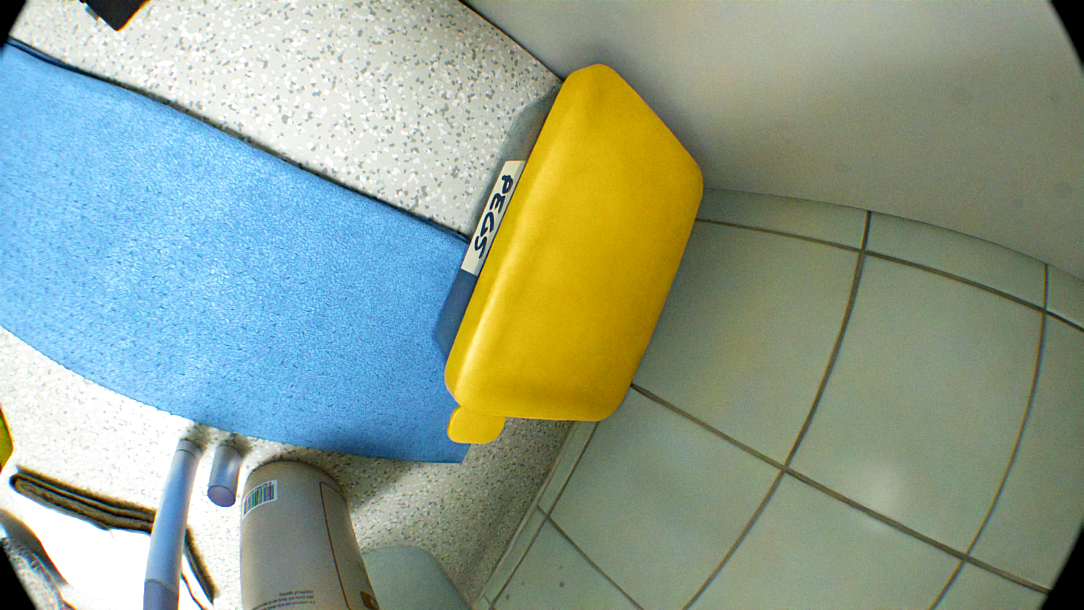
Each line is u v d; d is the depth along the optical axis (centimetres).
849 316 16.6
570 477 28.8
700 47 13.0
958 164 7.7
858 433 14.0
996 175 5.8
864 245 16.7
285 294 14.0
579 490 27.5
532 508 29.8
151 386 10.0
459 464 23.9
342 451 17.7
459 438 15.1
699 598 16.7
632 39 14.7
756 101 14.5
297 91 12.3
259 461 15.1
